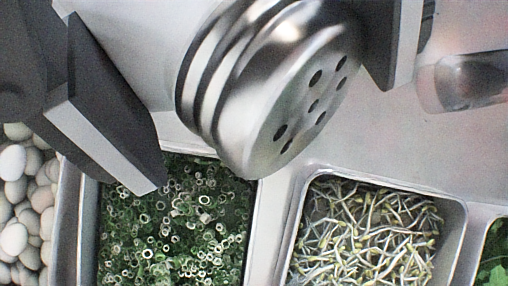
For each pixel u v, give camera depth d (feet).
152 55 0.238
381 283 0.800
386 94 0.885
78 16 0.218
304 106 0.239
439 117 0.877
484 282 0.792
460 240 0.709
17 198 0.853
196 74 0.221
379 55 0.251
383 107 0.887
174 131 0.924
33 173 0.863
